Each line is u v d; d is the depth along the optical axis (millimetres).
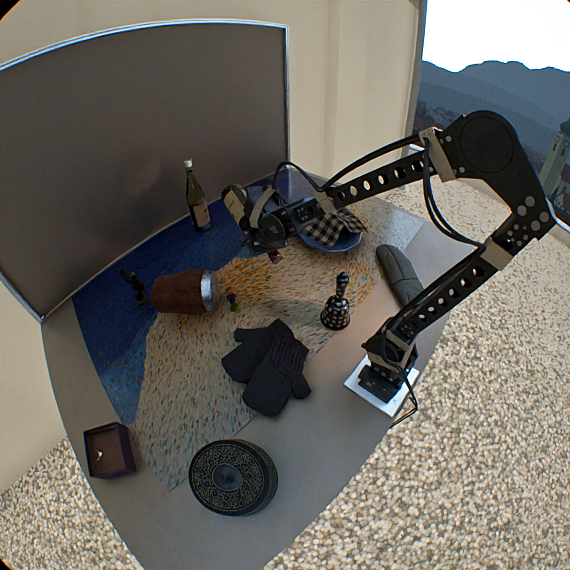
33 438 815
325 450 474
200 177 1050
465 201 3102
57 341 628
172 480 406
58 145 484
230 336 672
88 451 387
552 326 1575
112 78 491
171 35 524
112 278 831
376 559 711
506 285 1950
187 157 937
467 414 1217
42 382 831
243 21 645
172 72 638
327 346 654
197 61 674
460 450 1069
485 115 138
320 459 461
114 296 768
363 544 784
